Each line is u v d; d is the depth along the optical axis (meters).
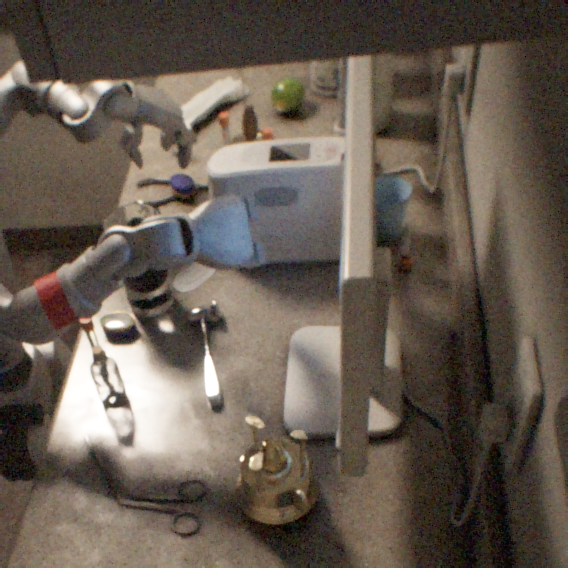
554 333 0.601
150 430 1.029
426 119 1.342
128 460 1.005
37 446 1.327
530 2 0.339
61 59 0.392
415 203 1.213
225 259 0.918
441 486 0.900
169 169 1.389
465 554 0.844
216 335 1.115
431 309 1.071
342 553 0.871
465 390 0.906
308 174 1.054
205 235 0.899
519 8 0.341
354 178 0.681
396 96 1.401
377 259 0.857
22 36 0.387
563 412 0.446
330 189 1.067
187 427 1.021
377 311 0.871
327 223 1.111
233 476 0.961
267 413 1.012
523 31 0.349
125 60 0.387
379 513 0.893
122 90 1.126
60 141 2.449
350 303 0.623
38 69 0.400
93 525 0.954
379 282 0.838
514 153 0.766
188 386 1.065
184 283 1.191
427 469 0.917
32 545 0.952
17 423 1.342
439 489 0.898
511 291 0.765
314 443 0.969
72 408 1.079
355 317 0.634
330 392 0.996
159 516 0.945
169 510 0.943
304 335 1.065
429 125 1.330
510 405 0.705
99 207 2.634
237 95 1.478
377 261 0.855
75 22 0.376
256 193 1.091
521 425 0.664
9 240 2.808
